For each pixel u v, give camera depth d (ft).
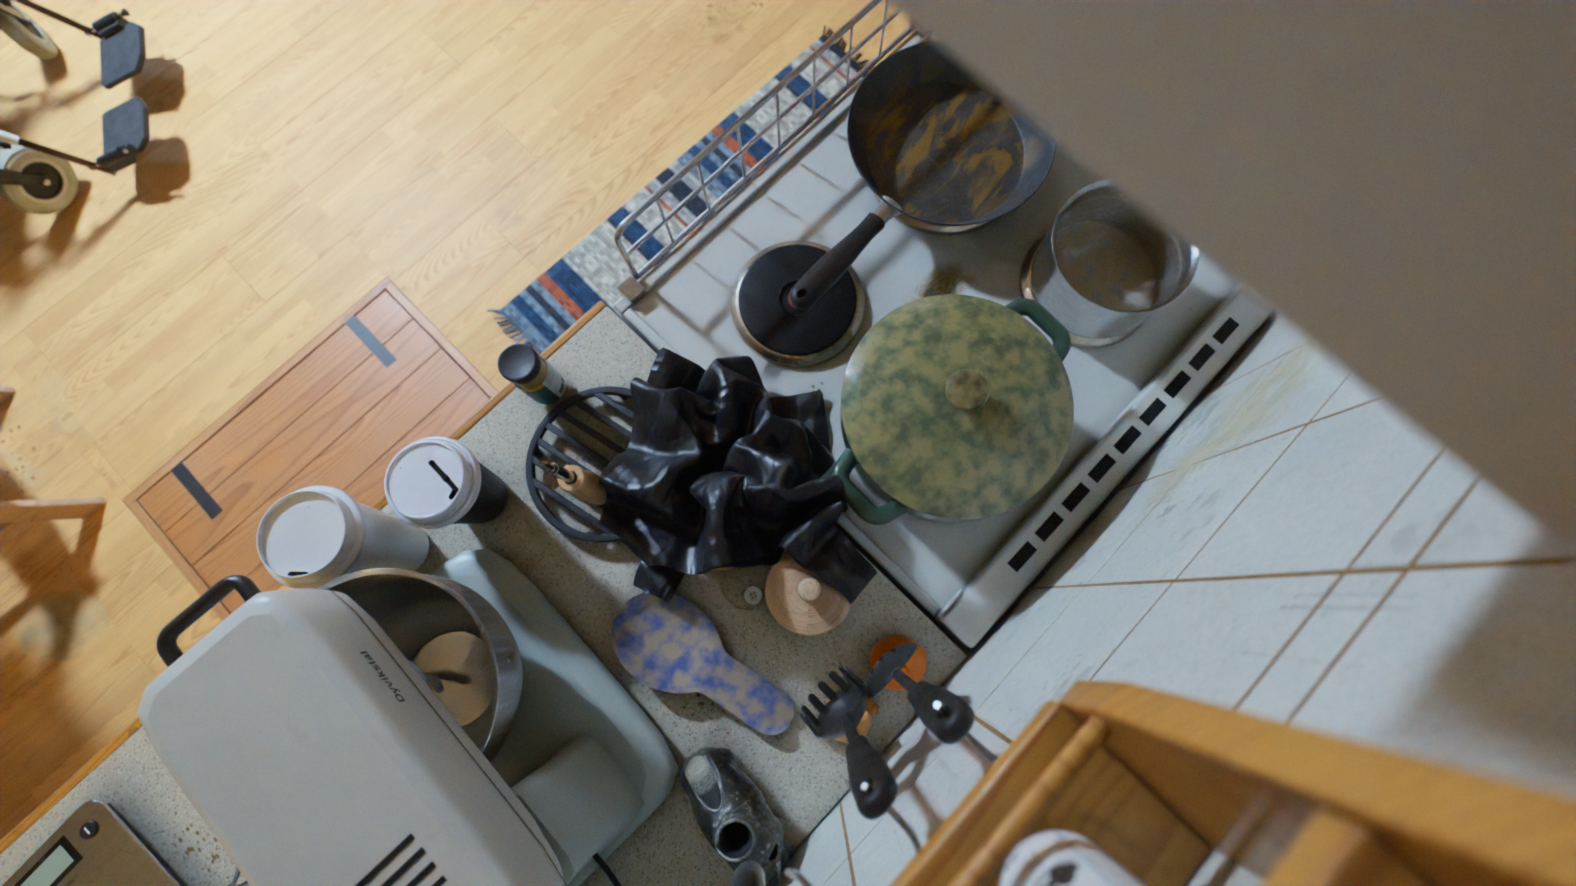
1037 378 2.290
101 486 5.629
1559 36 0.217
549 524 2.614
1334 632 0.982
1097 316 2.567
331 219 6.121
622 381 2.730
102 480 5.639
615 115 6.336
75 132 6.298
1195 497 1.881
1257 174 0.326
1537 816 0.314
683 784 2.279
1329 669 0.935
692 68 6.438
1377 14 0.247
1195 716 0.589
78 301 5.959
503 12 6.564
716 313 2.845
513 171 6.218
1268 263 0.358
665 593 2.483
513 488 2.642
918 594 2.593
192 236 6.086
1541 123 0.236
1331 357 0.372
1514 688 0.692
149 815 2.406
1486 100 0.242
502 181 6.197
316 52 6.473
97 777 2.431
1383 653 0.873
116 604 5.436
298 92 6.384
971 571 2.630
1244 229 0.353
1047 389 2.290
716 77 6.419
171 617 5.416
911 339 2.315
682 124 6.317
